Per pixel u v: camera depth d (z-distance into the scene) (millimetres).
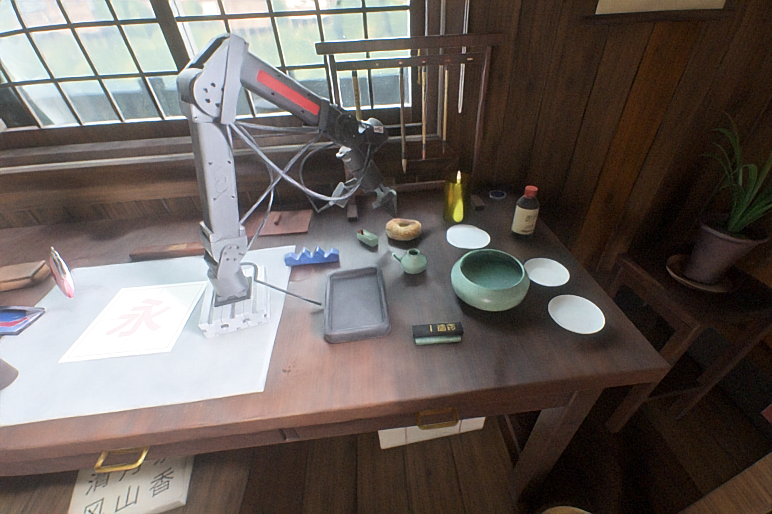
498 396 539
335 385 541
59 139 991
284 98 552
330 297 670
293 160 627
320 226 942
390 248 842
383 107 988
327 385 542
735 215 803
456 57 784
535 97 971
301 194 1085
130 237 940
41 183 952
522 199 798
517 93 959
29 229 1003
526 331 613
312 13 833
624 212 1271
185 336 635
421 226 919
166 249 844
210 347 611
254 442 610
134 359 597
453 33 832
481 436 1202
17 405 534
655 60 942
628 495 1041
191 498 1087
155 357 598
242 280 647
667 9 849
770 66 984
